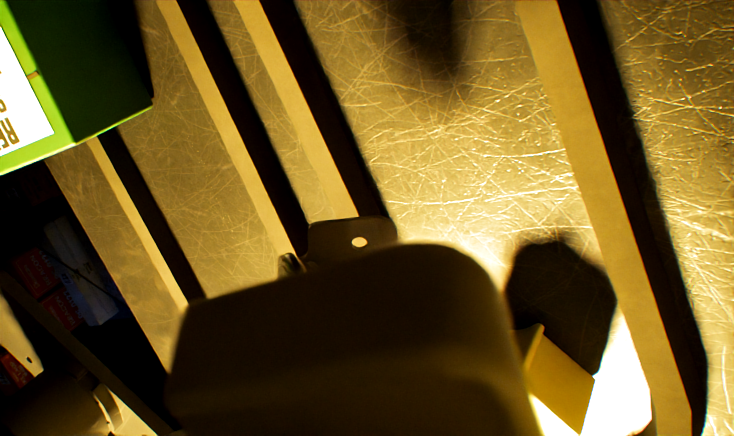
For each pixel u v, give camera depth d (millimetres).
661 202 156
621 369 185
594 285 177
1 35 186
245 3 184
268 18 183
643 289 160
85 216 310
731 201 147
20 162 208
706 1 131
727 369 168
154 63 230
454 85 170
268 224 226
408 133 186
